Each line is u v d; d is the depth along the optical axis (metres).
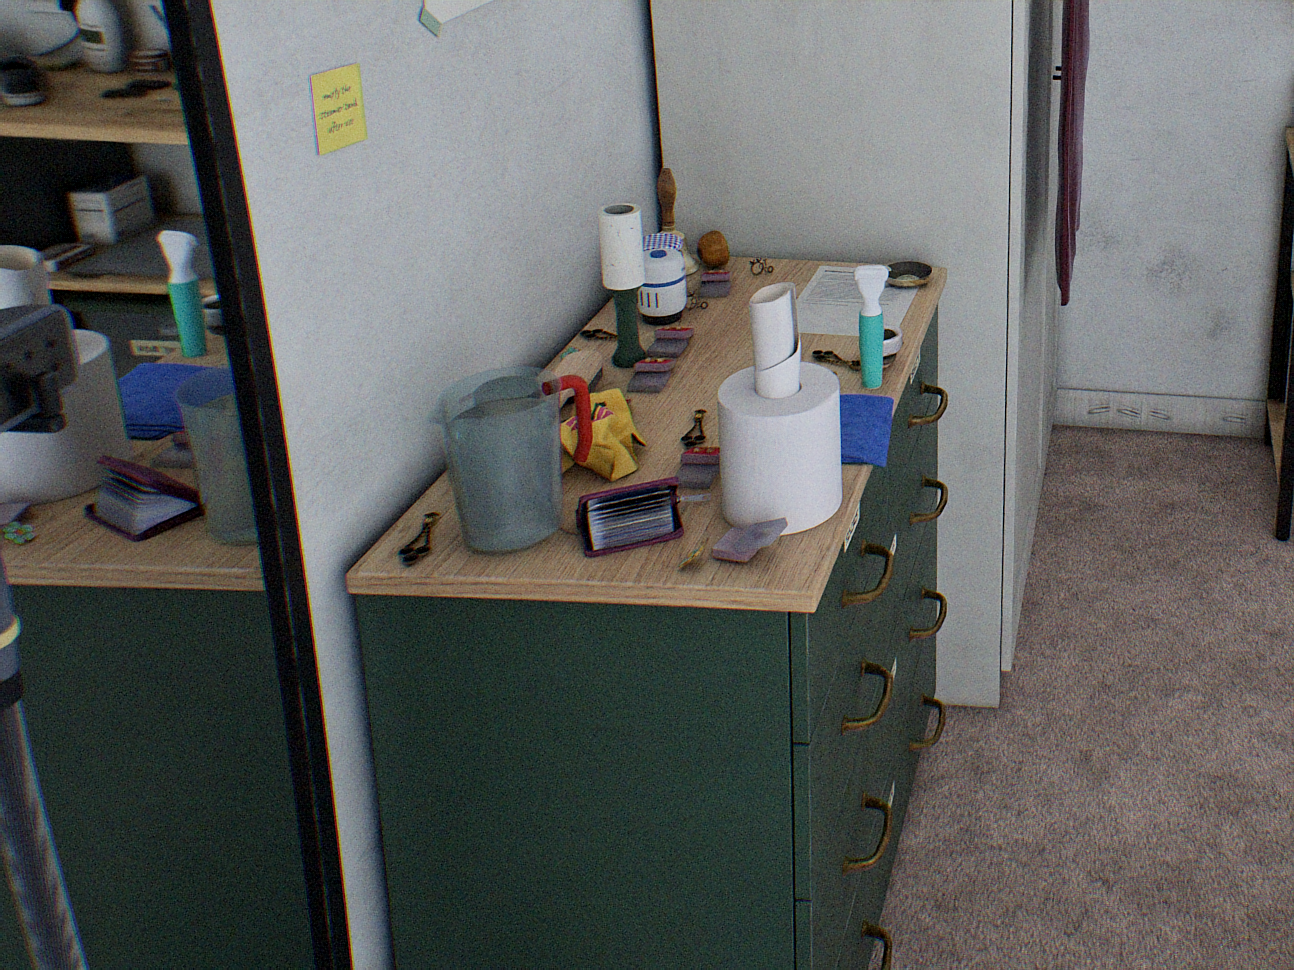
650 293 1.953
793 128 2.205
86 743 1.123
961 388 2.333
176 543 1.198
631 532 1.479
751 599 1.417
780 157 2.222
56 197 1.053
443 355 1.626
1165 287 3.365
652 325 1.976
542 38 1.831
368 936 1.575
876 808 1.802
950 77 2.161
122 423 1.129
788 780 1.499
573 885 1.558
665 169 2.112
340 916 1.470
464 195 1.651
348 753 1.502
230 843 1.303
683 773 1.504
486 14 1.683
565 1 1.895
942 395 2.059
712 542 1.488
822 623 1.508
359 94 1.434
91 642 1.118
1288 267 3.272
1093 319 3.406
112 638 1.138
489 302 1.726
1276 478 3.111
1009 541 2.423
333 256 1.407
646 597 1.424
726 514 1.522
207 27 1.180
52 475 1.067
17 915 1.077
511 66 1.750
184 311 1.186
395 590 1.437
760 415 1.459
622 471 1.606
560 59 1.887
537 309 1.858
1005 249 2.247
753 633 1.444
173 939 1.243
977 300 2.279
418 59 1.540
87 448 1.097
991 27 2.132
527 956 1.591
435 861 1.557
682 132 2.219
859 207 2.241
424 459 1.601
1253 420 3.449
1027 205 2.432
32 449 1.048
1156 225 3.316
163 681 1.198
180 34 1.165
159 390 1.165
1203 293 3.364
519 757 1.509
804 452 1.482
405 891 1.572
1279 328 3.323
